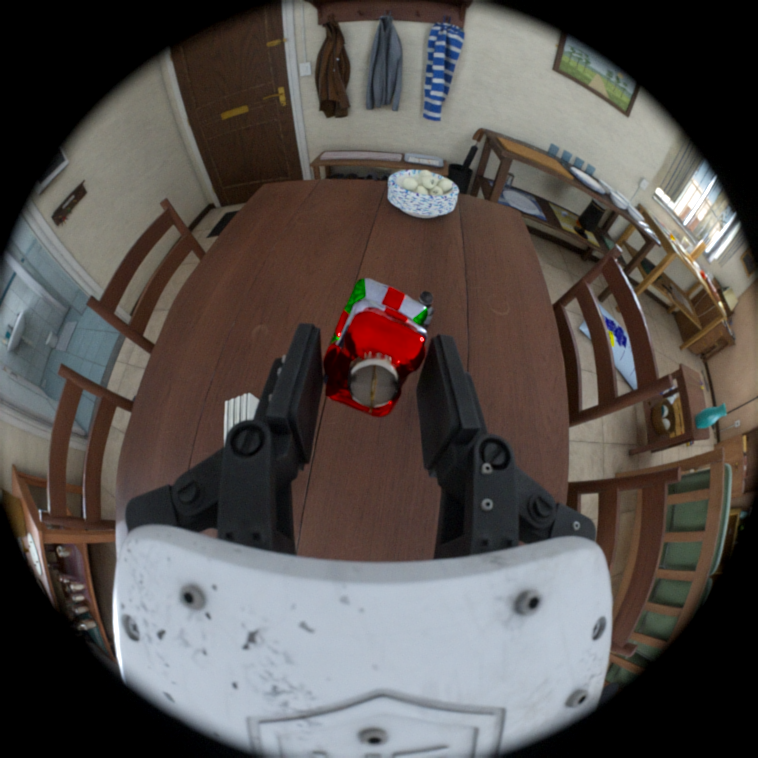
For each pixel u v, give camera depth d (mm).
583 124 614
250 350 410
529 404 386
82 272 700
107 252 871
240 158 1336
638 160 564
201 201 1644
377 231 523
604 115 437
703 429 533
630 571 577
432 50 477
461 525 66
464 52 458
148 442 341
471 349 419
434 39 389
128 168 672
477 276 481
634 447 1066
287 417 60
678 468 189
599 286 1554
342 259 487
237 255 500
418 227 534
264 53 452
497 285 476
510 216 589
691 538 285
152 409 364
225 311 440
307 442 77
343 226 530
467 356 416
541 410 382
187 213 1541
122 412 1081
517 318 447
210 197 1685
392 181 485
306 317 434
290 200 584
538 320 449
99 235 735
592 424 1129
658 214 824
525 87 568
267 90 775
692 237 708
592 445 1085
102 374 1168
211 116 861
